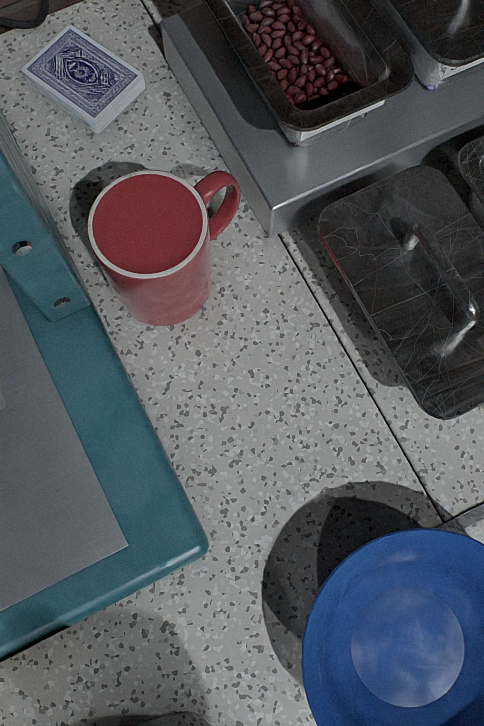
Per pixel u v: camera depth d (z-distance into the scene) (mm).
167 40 536
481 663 437
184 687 447
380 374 506
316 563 469
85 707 442
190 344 510
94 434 460
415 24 450
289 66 500
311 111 435
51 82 551
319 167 496
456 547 422
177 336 511
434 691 438
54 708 441
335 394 501
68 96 547
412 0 456
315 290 523
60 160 549
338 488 483
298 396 500
